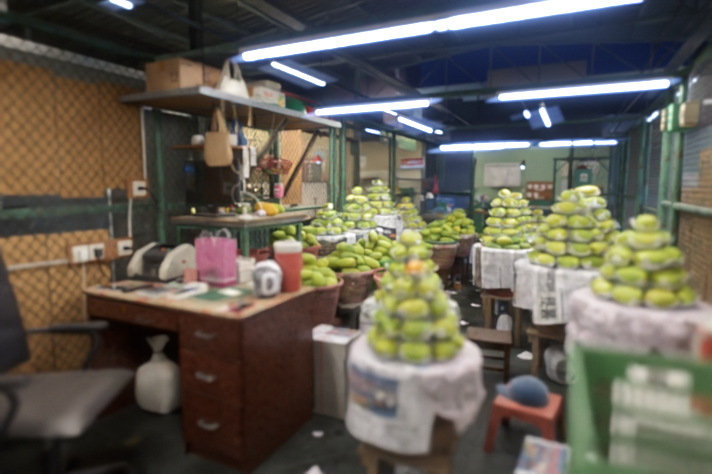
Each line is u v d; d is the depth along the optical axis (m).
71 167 2.427
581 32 10.211
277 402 2.193
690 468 1.292
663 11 8.613
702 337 1.297
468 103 11.947
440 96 3.936
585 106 10.734
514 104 11.438
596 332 1.984
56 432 1.527
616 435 1.057
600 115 7.532
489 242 3.794
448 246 5.383
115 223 4.289
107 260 2.642
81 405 1.647
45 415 1.578
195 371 2.065
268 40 2.469
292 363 2.296
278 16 5.237
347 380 2.495
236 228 2.800
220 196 2.931
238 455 1.991
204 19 8.814
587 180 7.556
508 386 2.327
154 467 2.065
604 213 3.376
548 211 10.528
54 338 2.390
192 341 2.055
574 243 2.767
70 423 1.549
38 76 2.252
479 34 10.949
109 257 2.615
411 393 1.606
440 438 1.730
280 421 2.224
